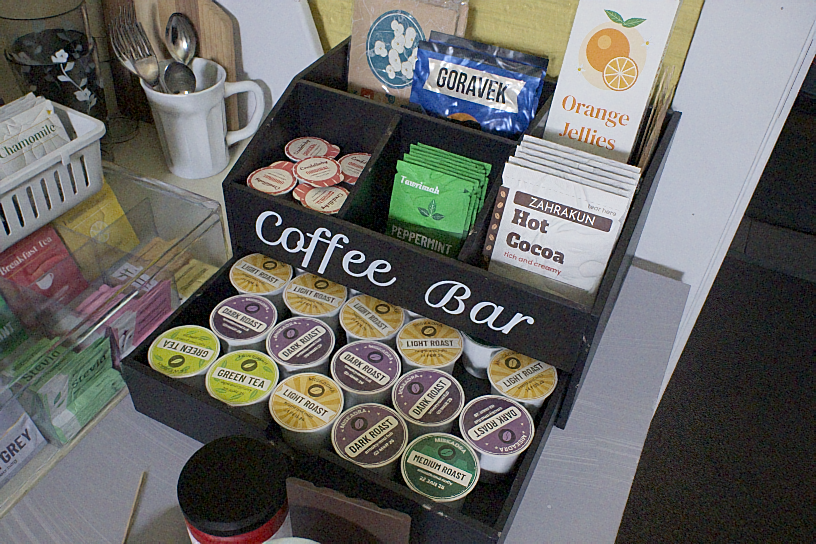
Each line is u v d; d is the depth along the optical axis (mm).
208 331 546
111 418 554
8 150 550
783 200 2121
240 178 582
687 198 694
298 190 575
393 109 583
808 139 2381
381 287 560
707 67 614
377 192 589
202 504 418
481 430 490
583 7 569
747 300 1803
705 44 604
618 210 498
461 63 593
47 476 515
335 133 626
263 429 479
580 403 584
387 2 632
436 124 573
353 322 559
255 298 575
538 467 538
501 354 542
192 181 787
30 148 563
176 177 791
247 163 584
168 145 763
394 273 544
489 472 499
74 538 482
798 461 1456
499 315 520
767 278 1869
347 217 551
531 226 523
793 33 569
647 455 1452
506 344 535
